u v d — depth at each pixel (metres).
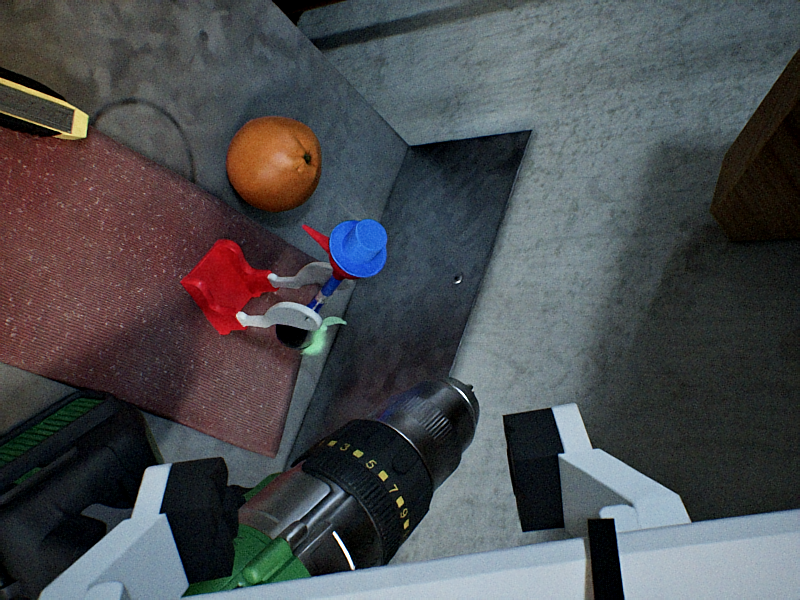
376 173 0.725
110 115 0.561
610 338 0.568
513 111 0.710
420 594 0.147
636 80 0.655
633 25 0.681
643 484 0.173
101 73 0.557
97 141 0.552
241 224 0.627
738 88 0.603
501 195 0.667
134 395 0.573
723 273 0.546
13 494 0.460
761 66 0.601
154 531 0.184
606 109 0.658
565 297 0.601
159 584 0.187
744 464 0.488
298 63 0.666
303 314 0.552
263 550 0.363
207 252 0.608
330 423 0.656
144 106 0.577
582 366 0.569
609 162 0.634
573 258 0.612
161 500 0.189
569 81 0.691
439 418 0.441
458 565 0.152
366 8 0.889
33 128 0.511
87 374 0.550
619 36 0.684
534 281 0.621
